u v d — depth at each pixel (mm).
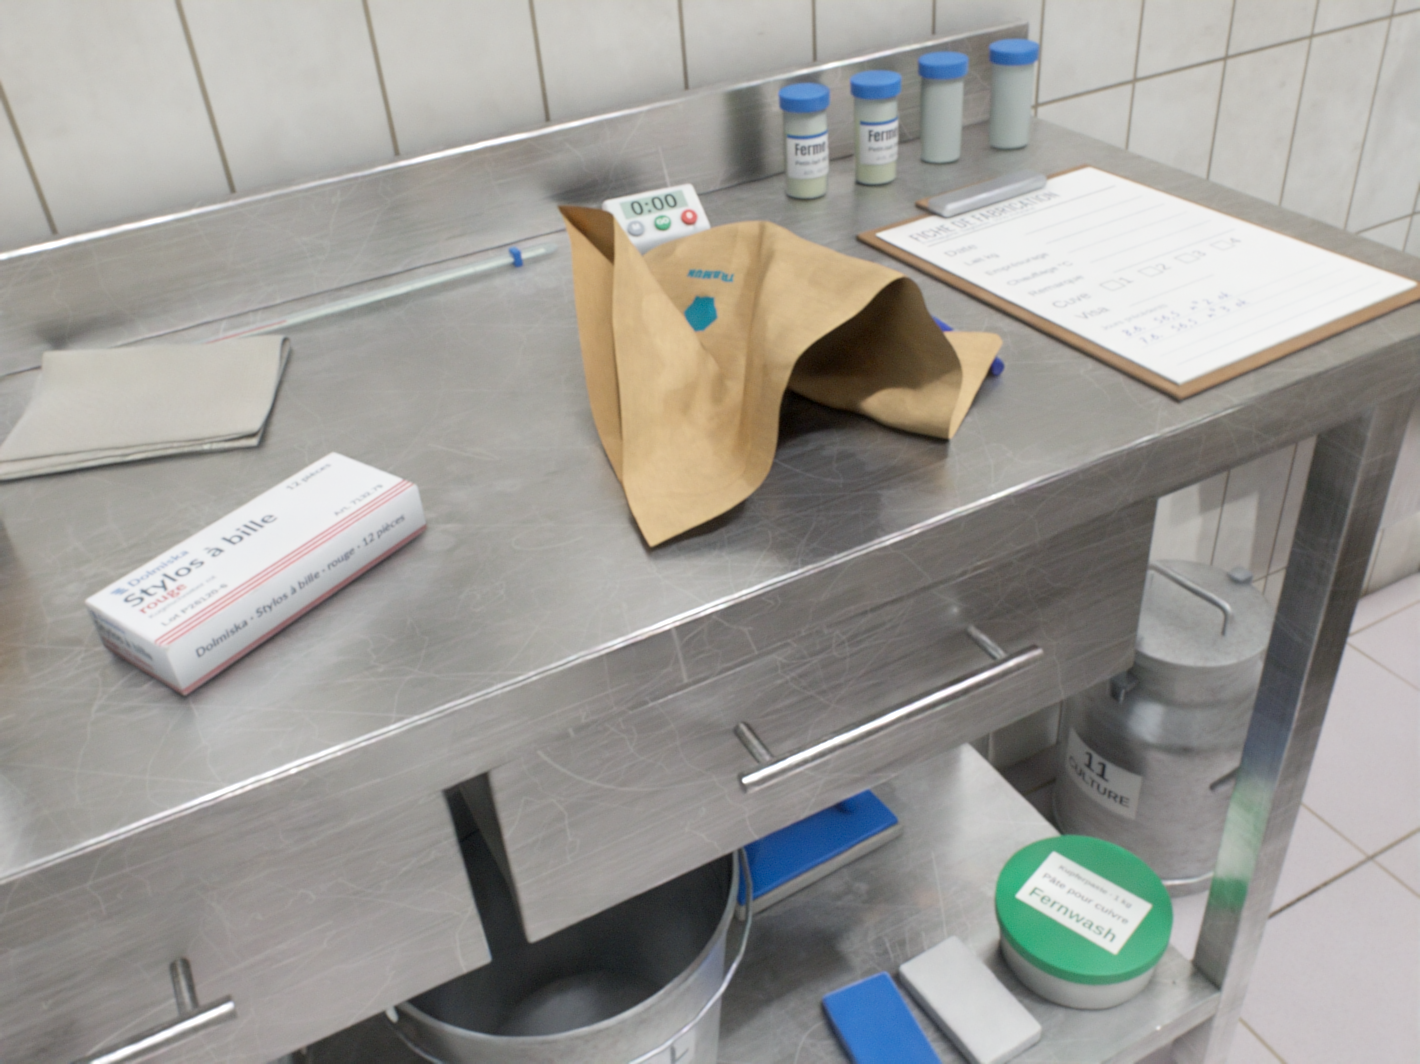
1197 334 762
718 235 789
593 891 726
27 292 834
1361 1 1316
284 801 533
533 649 575
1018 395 729
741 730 708
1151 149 1280
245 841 533
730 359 768
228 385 796
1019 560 759
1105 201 943
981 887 1306
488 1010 1195
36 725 558
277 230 889
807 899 1310
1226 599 1417
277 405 788
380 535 632
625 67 982
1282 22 1278
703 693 688
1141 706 1398
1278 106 1334
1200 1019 1195
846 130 1065
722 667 666
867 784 798
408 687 560
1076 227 907
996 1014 1161
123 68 824
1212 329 766
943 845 1355
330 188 892
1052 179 988
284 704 557
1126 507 760
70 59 808
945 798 1409
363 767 543
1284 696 988
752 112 1016
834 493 660
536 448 721
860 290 638
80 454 744
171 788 520
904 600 708
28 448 751
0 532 691
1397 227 1530
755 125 1023
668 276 807
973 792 1413
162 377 812
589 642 576
